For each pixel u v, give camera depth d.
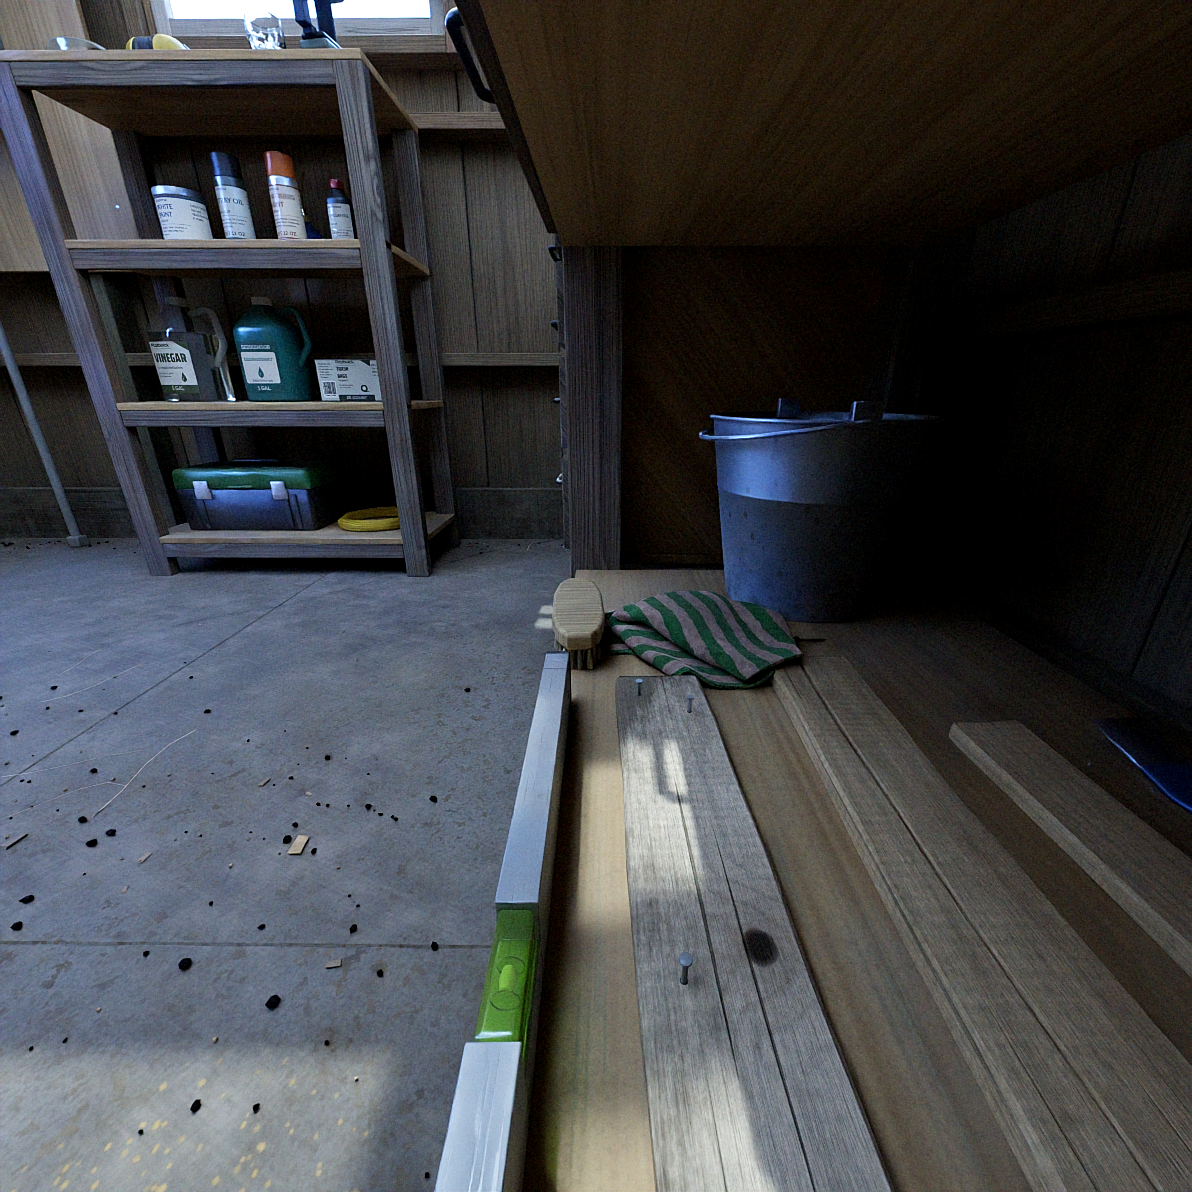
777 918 0.299
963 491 0.967
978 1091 0.238
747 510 0.692
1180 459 0.599
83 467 1.914
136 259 1.267
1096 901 0.327
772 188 0.540
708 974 0.270
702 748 0.441
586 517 0.901
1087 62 0.332
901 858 0.333
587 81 0.353
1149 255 0.634
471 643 1.149
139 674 1.023
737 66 0.336
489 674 1.024
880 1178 0.200
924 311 0.783
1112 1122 0.214
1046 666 0.605
